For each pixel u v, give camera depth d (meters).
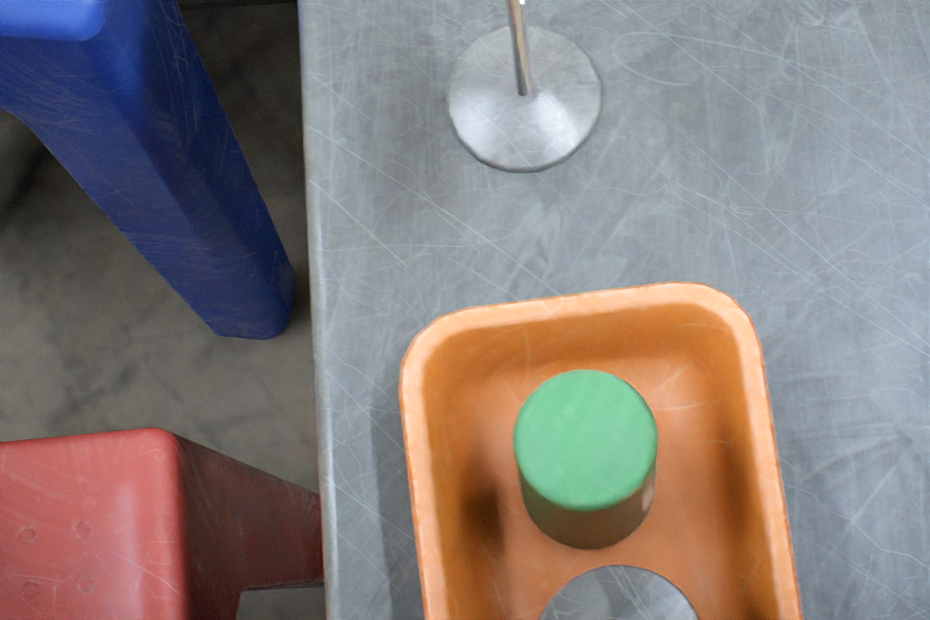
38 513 1.111
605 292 0.822
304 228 1.626
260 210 1.516
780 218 0.870
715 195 0.873
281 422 1.586
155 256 1.474
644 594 0.752
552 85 0.879
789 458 0.843
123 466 1.114
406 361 0.817
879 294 0.860
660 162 0.878
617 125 0.882
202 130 1.377
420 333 0.821
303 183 1.636
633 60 0.890
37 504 1.112
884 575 0.829
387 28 0.897
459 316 0.821
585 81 0.882
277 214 1.630
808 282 0.862
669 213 0.872
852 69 0.886
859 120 0.880
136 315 1.612
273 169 1.640
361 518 0.841
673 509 0.836
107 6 1.197
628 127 0.882
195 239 1.438
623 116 0.883
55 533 1.108
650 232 0.870
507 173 0.878
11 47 1.207
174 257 1.472
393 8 0.899
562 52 0.885
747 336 0.815
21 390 1.599
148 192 1.374
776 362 0.854
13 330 1.612
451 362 0.829
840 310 0.859
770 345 0.856
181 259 1.474
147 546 1.102
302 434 1.583
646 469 0.756
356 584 0.834
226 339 1.605
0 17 1.187
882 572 0.829
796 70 0.886
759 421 0.806
